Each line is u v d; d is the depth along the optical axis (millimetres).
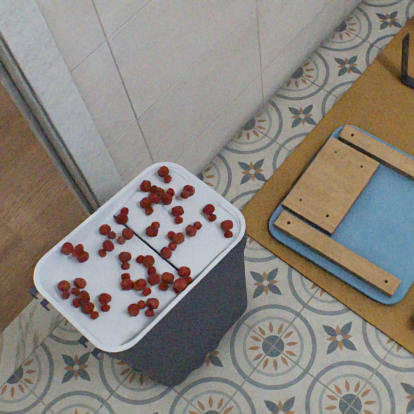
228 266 1120
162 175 1140
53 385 1458
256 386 1436
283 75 1790
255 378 1445
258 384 1438
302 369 1449
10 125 1812
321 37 1859
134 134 1331
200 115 1523
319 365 1451
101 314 1044
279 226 1570
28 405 1439
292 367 1452
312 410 1404
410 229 1571
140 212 1126
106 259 1088
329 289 1527
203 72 1420
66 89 1058
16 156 1761
